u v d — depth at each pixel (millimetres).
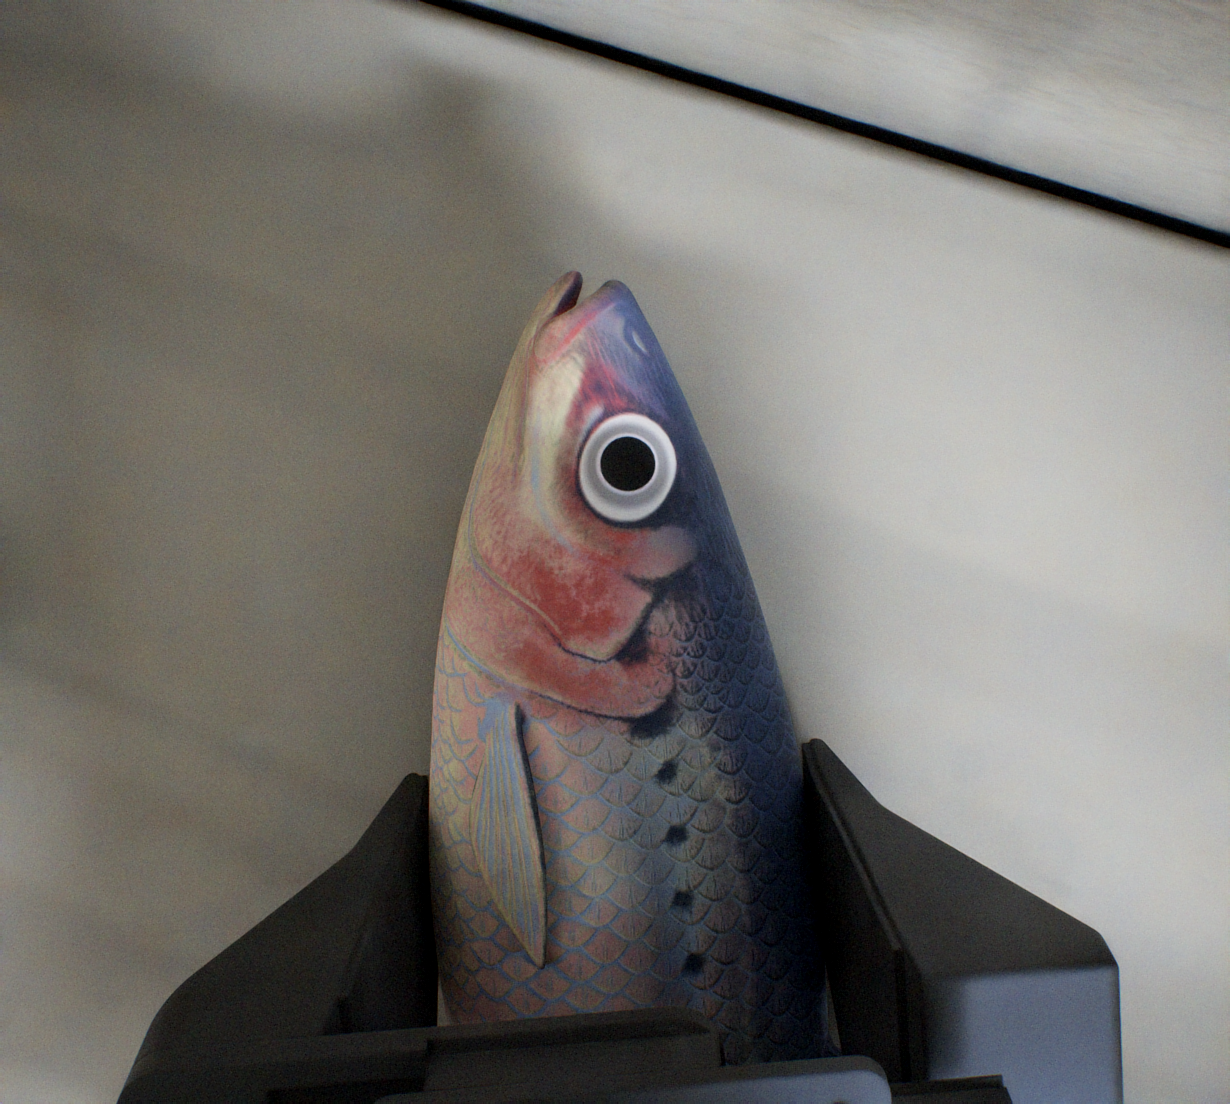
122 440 315
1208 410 298
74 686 318
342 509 312
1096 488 300
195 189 313
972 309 301
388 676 312
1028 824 303
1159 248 298
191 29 312
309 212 311
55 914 319
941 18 223
